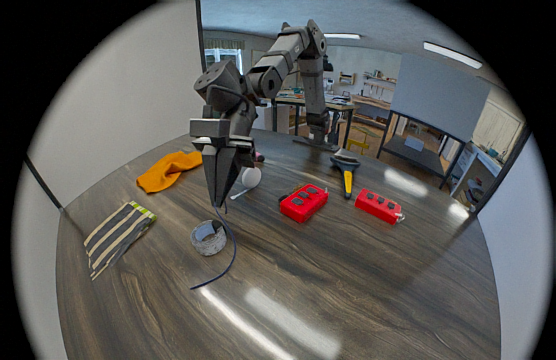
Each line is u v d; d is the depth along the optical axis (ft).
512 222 0.738
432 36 3.619
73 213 1.272
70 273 0.778
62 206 1.354
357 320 0.724
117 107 1.447
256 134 2.362
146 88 1.623
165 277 0.840
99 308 0.668
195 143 0.769
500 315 0.616
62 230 1.084
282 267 0.906
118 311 0.680
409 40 5.324
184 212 1.182
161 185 1.422
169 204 1.252
